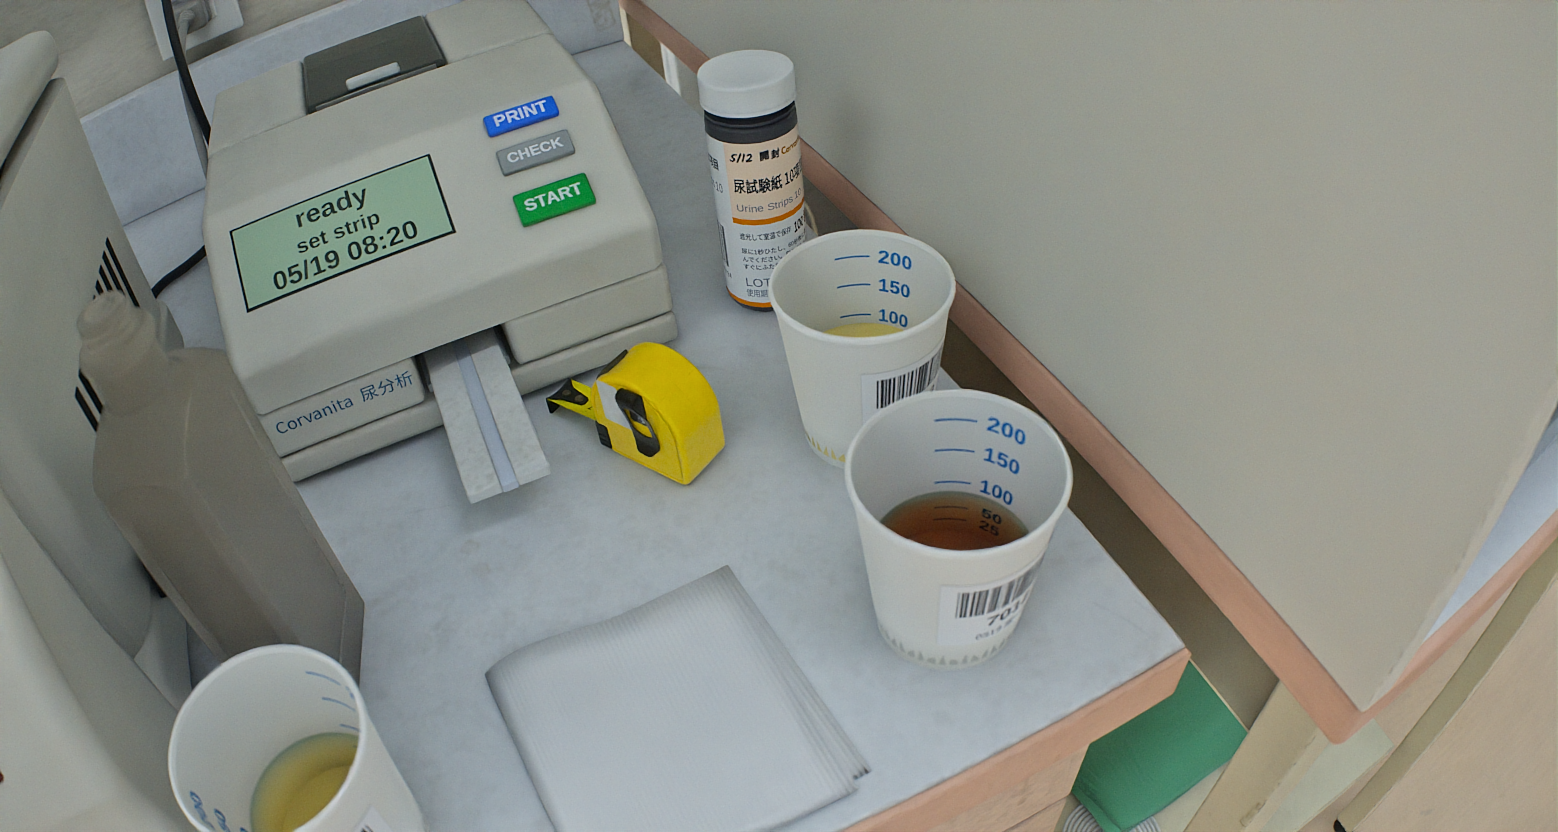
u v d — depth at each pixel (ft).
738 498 1.385
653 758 1.097
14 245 0.957
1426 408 0.765
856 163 1.749
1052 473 1.075
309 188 1.390
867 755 1.094
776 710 1.138
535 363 1.522
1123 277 1.161
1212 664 1.508
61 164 1.188
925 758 1.083
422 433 1.538
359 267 1.365
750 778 1.078
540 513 1.398
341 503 1.445
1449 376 0.726
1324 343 0.876
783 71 1.400
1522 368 0.636
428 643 1.253
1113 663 1.140
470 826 1.063
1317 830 3.250
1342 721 0.998
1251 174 0.890
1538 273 0.590
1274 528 1.041
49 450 0.940
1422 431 0.778
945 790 1.056
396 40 1.847
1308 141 0.799
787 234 1.560
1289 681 1.085
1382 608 0.893
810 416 1.366
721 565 1.306
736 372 1.568
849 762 1.087
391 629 1.272
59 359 1.044
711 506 1.379
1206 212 0.977
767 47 1.915
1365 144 0.732
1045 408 1.453
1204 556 1.191
